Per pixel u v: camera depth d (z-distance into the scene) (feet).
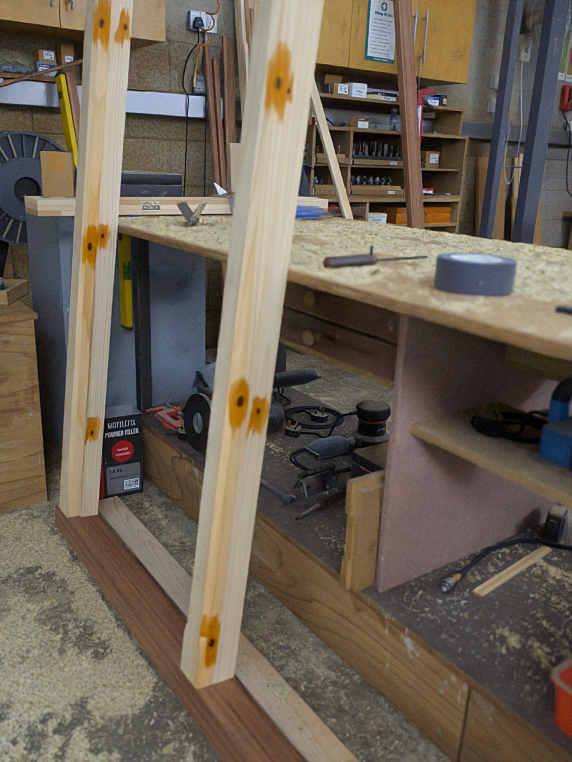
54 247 7.143
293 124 3.630
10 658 4.896
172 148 11.369
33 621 5.288
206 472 4.111
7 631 5.173
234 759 3.984
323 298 4.723
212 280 12.510
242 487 4.136
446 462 4.523
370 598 4.451
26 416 6.710
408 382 4.085
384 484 4.311
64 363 7.467
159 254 7.669
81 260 5.720
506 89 13.225
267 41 3.416
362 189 12.460
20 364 6.533
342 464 6.383
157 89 10.950
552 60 13.718
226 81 11.212
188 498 6.657
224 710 4.195
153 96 10.616
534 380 4.844
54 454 8.178
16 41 9.622
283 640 5.201
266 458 6.442
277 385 7.198
